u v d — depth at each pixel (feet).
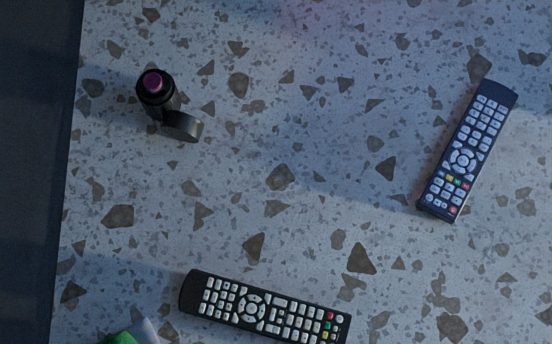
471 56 3.076
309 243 2.868
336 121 3.002
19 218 2.907
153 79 2.794
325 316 2.745
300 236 2.876
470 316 2.790
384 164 2.952
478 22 3.117
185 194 2.924
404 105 3.019
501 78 3.048
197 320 2.792
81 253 2.863
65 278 2.837
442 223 2.887
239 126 2.999
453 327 2.780
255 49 3.090
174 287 2.826
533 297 2.808
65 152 2.979
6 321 2.800
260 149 2.972
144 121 3.007
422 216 2.895
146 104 2.837
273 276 2.835
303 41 3.098
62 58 3.090
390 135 2.985
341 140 2.980
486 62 3.068
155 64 3.074
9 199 2.928
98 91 3.043
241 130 2.994
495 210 2.899
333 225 2.887
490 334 2.772
